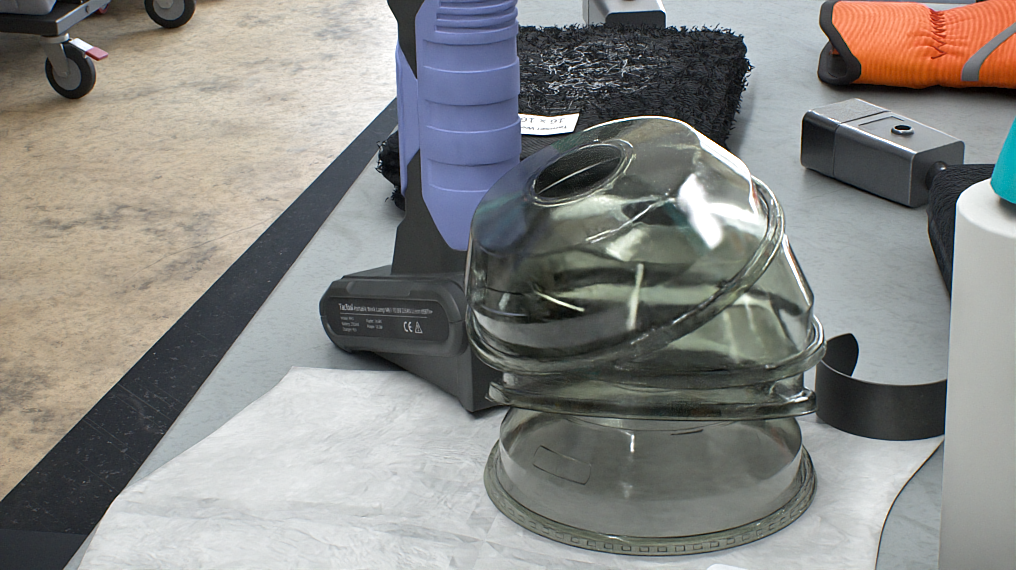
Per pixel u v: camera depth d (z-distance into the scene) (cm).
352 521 74.2
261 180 366.4
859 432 78.3
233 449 78.9
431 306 80.3
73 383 299.9
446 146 79.4
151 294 325.8
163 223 350.4
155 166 373.1
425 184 80.7
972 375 64.6
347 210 99.3
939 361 84.5
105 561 72.2
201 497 75.9
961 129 107.2
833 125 100.5
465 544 72.8
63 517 266.5
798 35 120.9
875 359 84.7
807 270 92.4
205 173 369.8
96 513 267.2
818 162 101.6
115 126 391.2
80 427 287.3
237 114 395.8
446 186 80.0
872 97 111.6
